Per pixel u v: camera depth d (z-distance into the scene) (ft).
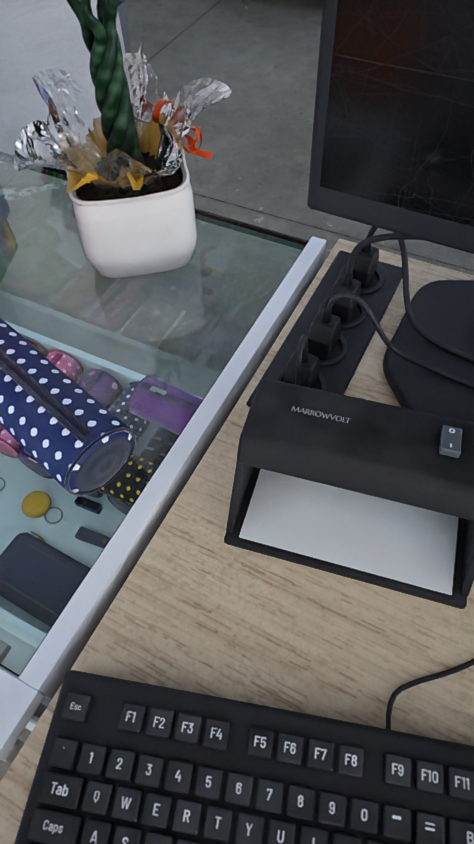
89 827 1.153
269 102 9.058
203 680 1.366
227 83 9.451
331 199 1.488
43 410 1.582
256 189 7.760
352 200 1.461
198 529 1.587
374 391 1.840
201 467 1.700
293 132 8.539
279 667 1.377
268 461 1.422
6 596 2.843
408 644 1.397
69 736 1.256
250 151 8.290
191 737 1.224
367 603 1.456
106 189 2.026
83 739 1.252
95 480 1.601
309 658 1.386
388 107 1.250
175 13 11.068
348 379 1.847
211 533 1.579
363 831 1.131
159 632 1.433
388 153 1.325
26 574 2.885
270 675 1.367
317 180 1.466
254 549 1.517
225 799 1.167
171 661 1.393
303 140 8.406
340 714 1.316
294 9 10.987
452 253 6.884
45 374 1.670
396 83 1.208
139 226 1.985
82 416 1.566
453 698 1.327
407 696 1.332
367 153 1.349
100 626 1.446
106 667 1.390
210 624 1.439
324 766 1.187
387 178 1.371
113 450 1.582
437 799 1.169
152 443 3.174
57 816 1.165
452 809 1.160
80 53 7.102
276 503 1.583
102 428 1.548
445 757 1.205
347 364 1.882
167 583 1.503
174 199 1.951
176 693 1.291
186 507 1.627
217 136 8.548
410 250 6.942
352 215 1.493
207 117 8.865
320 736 1.234
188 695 1.288
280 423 1.439
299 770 1.204
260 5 11.145
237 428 1.776
